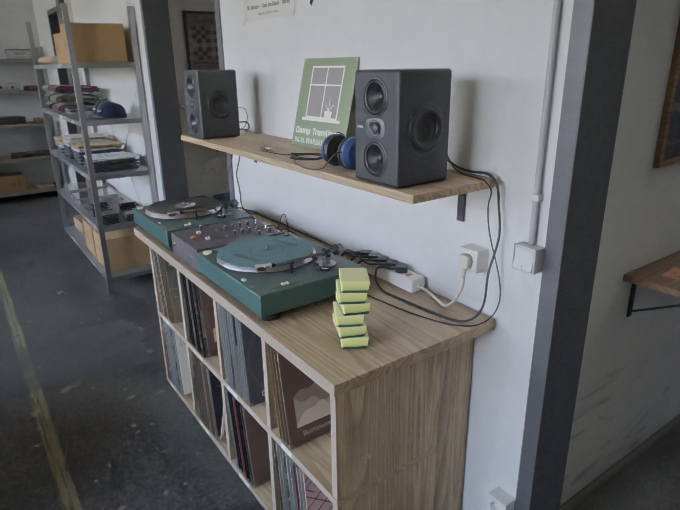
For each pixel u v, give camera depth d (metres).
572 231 1.285
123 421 2.495
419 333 1.425
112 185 5.030
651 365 2.057
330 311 1.561
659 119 1.597
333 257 1.724
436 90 1.276
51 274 4.293
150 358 3.026
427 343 1.374
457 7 1.398
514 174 1.359
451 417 1.619
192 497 2.048
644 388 2.076
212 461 2.233
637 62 1.447
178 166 3.738
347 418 1.335
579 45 1.149
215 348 2.099
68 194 4.744
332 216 2.081
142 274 3.980
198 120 2.214
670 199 1.779
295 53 2.062
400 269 1.720
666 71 1.548
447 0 1.420
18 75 6.652
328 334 1.428
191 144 4.416
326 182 2.067
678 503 1.985
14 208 6.351
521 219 1.369
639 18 1.398
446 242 1.604
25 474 2.178
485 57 1.359
